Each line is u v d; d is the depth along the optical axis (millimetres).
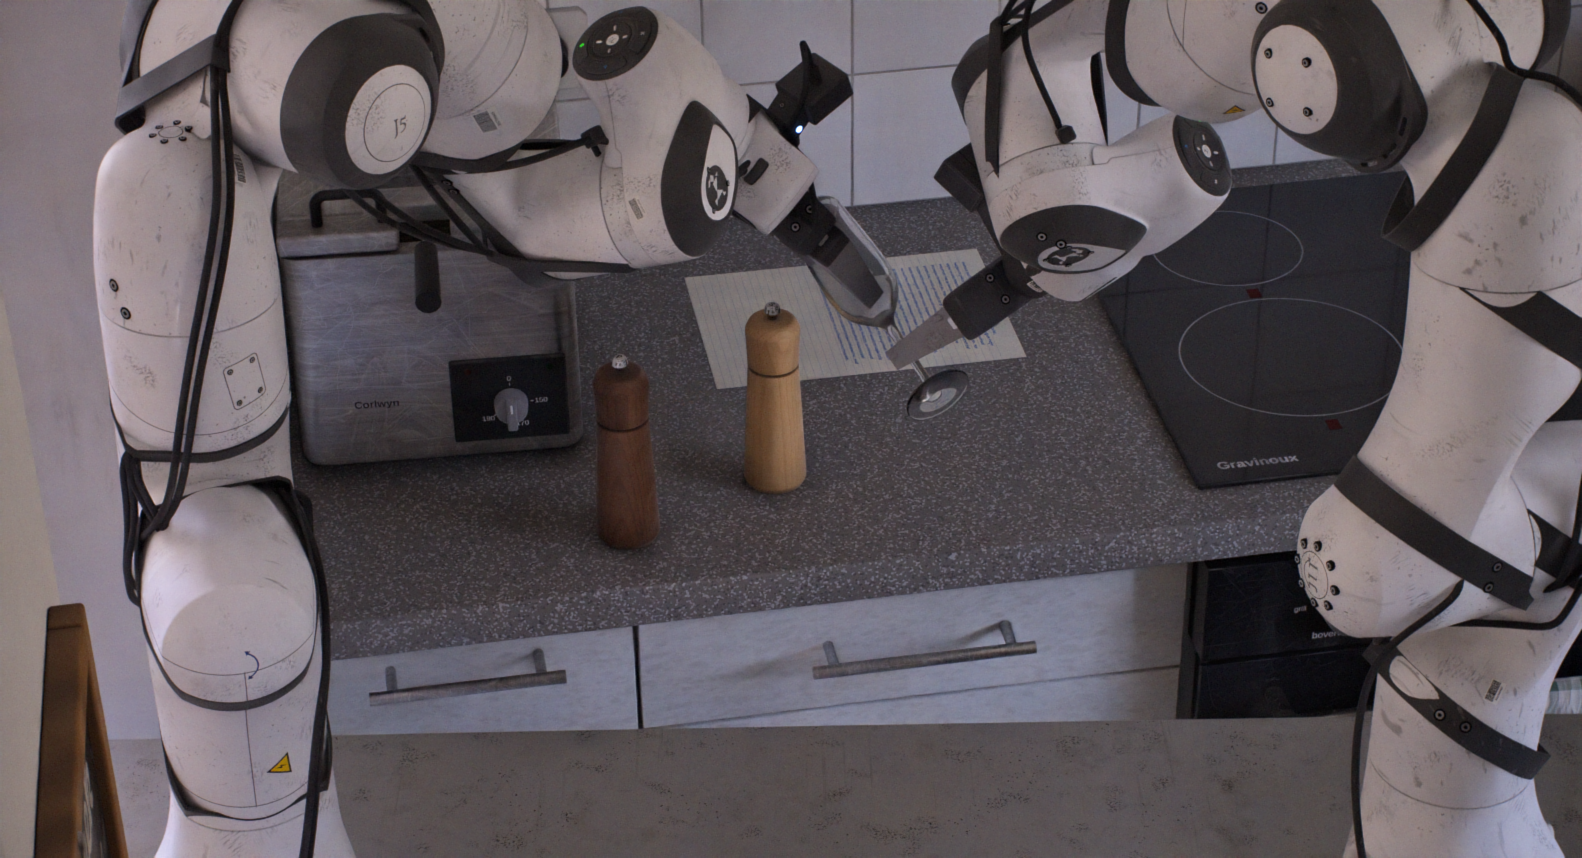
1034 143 2149
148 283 1770
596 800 2237
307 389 2604
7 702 1016
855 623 2625
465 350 2599
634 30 2110
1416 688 1980
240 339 1804
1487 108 1776
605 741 2295
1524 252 1791
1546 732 2292
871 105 3000
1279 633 2661
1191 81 1952
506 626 2510
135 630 2353
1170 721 2308
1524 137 1772
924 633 2645
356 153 1749
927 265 2958
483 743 2295
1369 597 1873
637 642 2611
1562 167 1778
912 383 2777
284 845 2013
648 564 2541
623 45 2106
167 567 1852
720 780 2255
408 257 2541
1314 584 1901
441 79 1869
